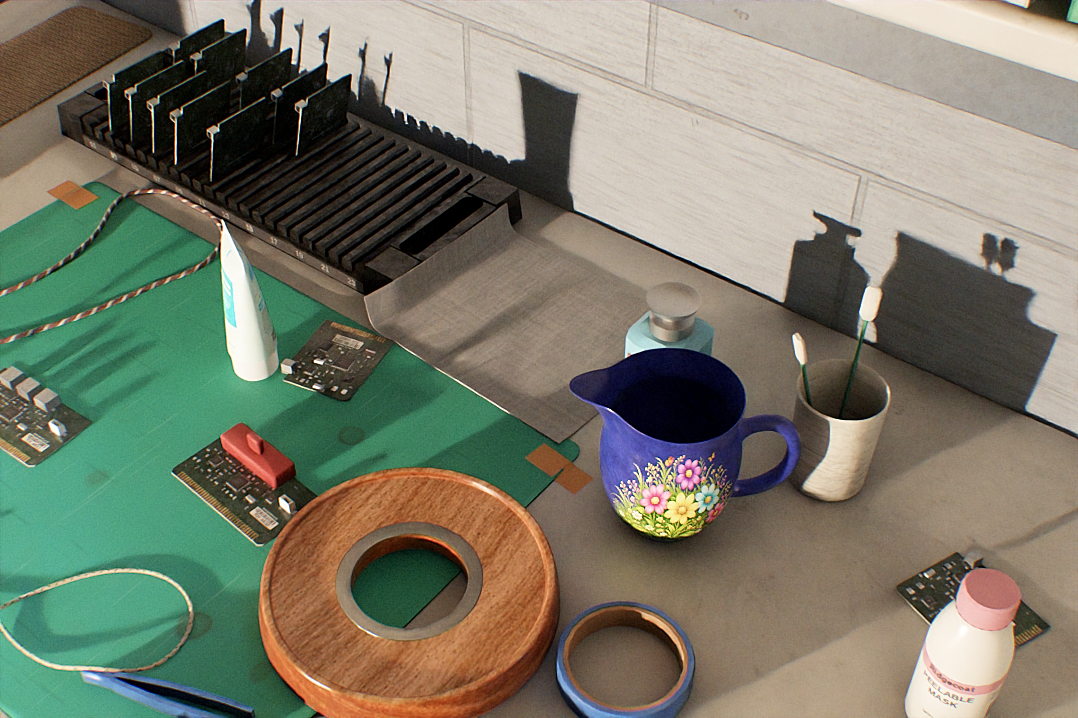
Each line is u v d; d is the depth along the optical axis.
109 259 1.187
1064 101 0.596
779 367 1.076
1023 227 0.949
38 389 1.051
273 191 1.221
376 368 1.076
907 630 0.882
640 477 0.876
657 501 0.882
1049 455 1.001
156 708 0.837
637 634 0.881
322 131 1.278
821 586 0.910
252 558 0.930
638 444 0.863
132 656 0.869
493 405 1.043
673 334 0.974
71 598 0.905
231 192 1.222
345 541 0.907
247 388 1.060
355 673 0.829
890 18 0.606
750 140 1.064
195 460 0.999
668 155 1.130
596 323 1.117
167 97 1.233
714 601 0.901
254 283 0.996
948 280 1.016
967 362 1.048
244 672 0.859
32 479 0.988
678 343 0.978
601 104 1.147
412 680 0.825
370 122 1.358
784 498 0.970
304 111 1.227
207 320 1.123
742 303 1.137
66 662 0.866
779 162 1.057
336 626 0.855
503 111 1.231
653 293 0.980
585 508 0.965
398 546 0.922
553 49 1.147
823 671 0.859
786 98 1.019
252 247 1.202
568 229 1.219
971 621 0.746
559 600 0.887
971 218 0.972
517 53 1.177
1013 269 0.974
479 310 1.131
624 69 1.108
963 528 0.948
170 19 1.500
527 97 1.200
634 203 1.188
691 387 0.935
